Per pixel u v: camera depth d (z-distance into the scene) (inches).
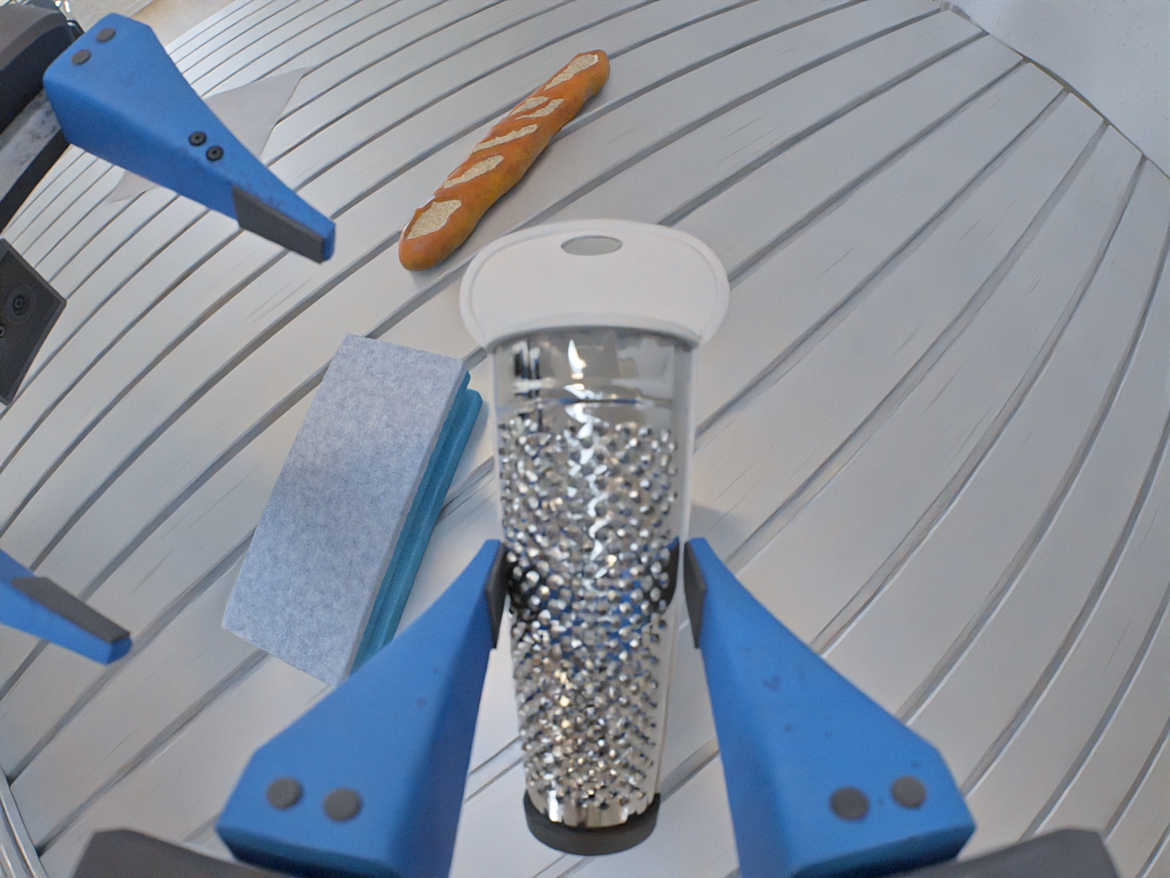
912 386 12.05
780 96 15.34
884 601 10.00
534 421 4.15
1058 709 8.66
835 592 10.17
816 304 12.45
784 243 13.71
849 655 9.71
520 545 4.26
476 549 11.01
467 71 16.80
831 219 13.36
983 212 13.32
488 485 11.46
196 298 14.14
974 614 9.68
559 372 4.06
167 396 13.00
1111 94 14.44
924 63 16.44
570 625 4.04
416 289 13.39
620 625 4.03
